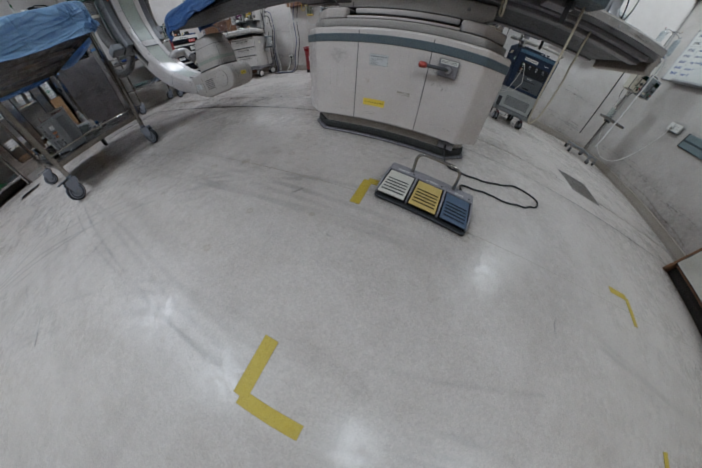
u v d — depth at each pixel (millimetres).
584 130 1644
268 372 348
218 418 279
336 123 973
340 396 330
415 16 492
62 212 617
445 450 259
